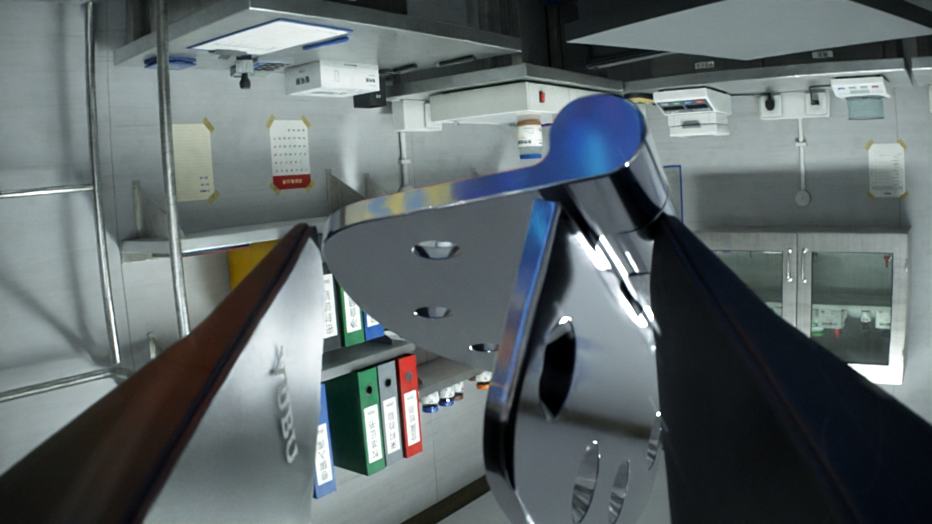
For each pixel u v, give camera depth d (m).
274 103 2.117
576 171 0.083
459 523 2.665
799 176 2.743
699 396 0.079
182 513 0.056
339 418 2.086
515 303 0.080
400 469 2.586
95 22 1.645
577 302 0.092
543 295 0.081
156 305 1.822
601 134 0.083
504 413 0.077
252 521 0.071
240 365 0.070
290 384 0.085
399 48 1.835
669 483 0.091
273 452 0.079
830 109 2.543
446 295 0.119
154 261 1.816
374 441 2.063
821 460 0.052
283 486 0.082
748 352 0.067
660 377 0.095
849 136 2.590
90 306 1.670
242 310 0.077
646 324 0.130
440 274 0.110
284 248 0.091
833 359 0.064
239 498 0.068
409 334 0.140
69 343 1.623
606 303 0.104
